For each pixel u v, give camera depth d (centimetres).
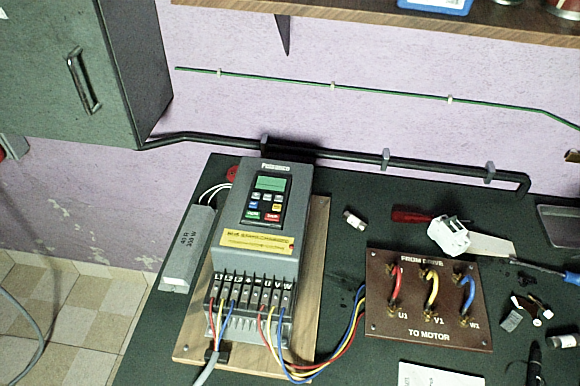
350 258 83.9
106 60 65.5
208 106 95.1
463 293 76.8
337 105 89.9
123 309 157.6
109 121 75.3
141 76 76.7
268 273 67.5
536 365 68.1
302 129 96.2
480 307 74.9
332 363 69.0
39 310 155.2
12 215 142.8
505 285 81.1
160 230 136.3
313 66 83.7
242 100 92.5
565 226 92.4
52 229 145.8
